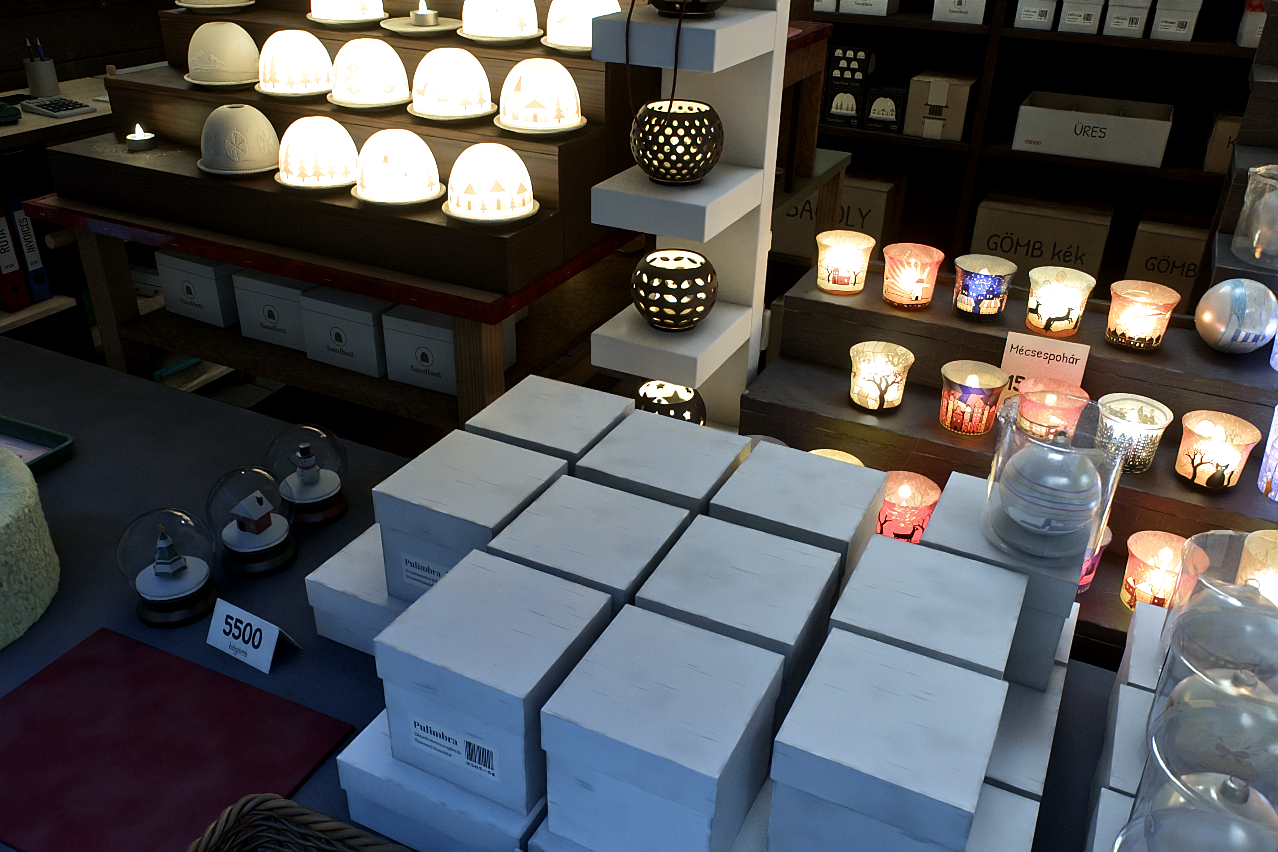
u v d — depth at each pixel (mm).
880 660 651
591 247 1377
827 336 1167
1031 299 1084
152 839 710
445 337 1364
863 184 3011
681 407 1101
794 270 3444
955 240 2927
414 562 827
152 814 728
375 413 1735
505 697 620
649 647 656
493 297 1214
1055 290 1052
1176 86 2736
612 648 654
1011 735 739
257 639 869
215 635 890
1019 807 683
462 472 835
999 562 747
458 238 1215
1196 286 1707
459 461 850
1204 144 2764
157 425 1227
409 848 716
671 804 593
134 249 3247
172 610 906
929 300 1140
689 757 577
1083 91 2839
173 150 1483
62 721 803
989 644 667
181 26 1579
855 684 631
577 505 797
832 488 829
